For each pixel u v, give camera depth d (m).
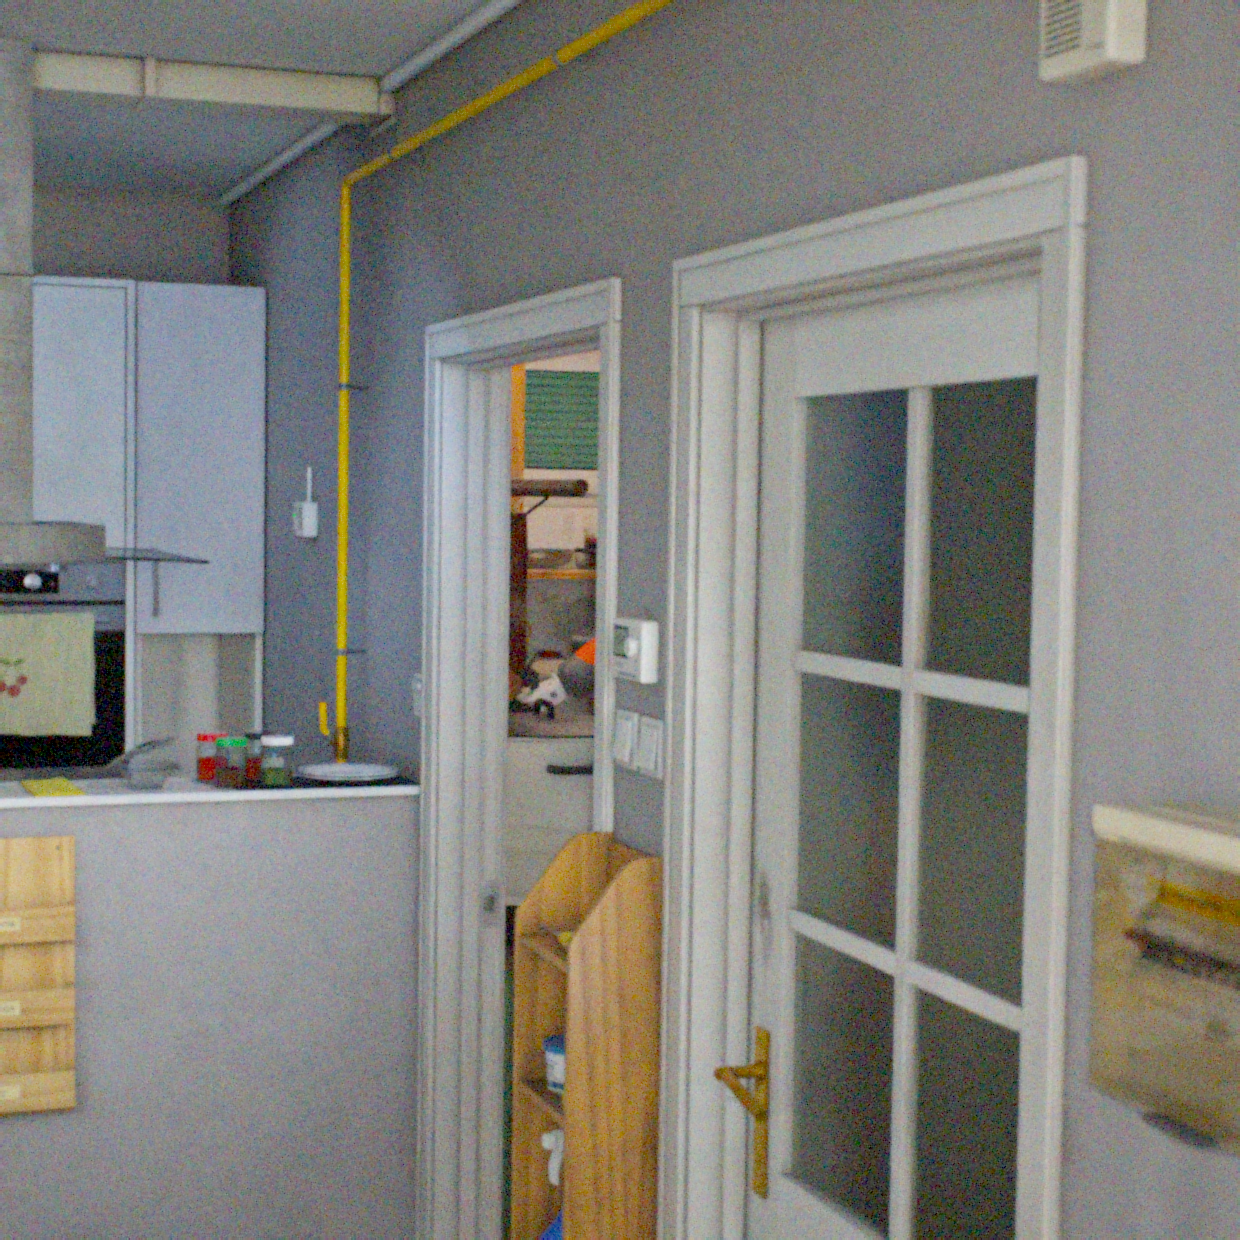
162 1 3.726
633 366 3.099
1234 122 1.780
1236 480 1.780
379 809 4.175
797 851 2.815
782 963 2.818
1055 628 2.008
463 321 3.852
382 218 4.480
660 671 3.005
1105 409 1.961
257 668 5.694
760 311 2.792
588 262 3.279
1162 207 1.876
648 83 3.038
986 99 2.158
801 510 2.789
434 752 4.088
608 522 3.151
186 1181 4.092
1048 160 2.050
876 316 2.558
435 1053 4.119
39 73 4.146
